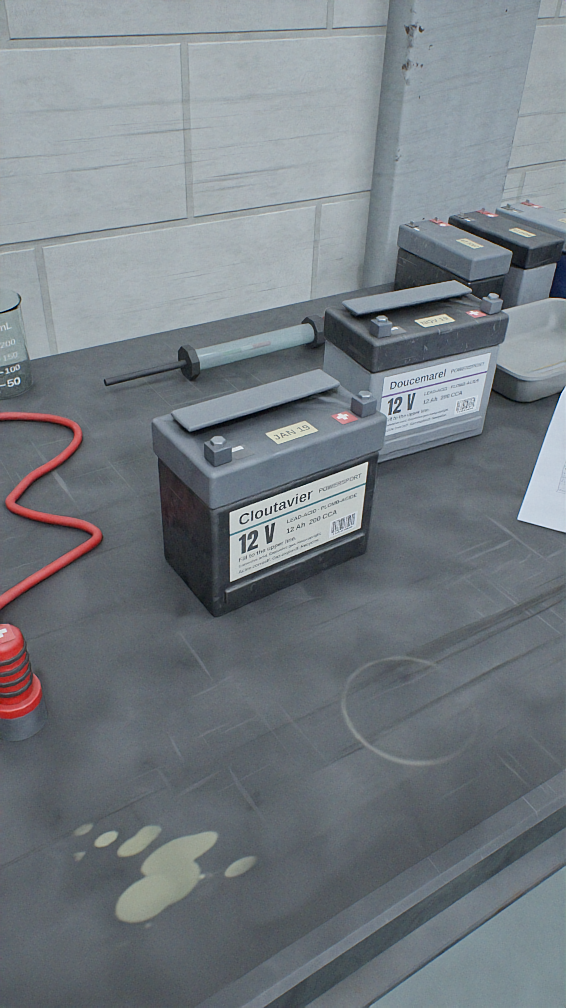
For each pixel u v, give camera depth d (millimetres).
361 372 711
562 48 1210
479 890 1152
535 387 850
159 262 1035
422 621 592
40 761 485
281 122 1027
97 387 871
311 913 416
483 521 694
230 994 385
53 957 396
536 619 598
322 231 1146
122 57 887
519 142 1260
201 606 598
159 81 921
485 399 784
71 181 925
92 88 887
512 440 806
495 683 546
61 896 420
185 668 548
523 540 674
